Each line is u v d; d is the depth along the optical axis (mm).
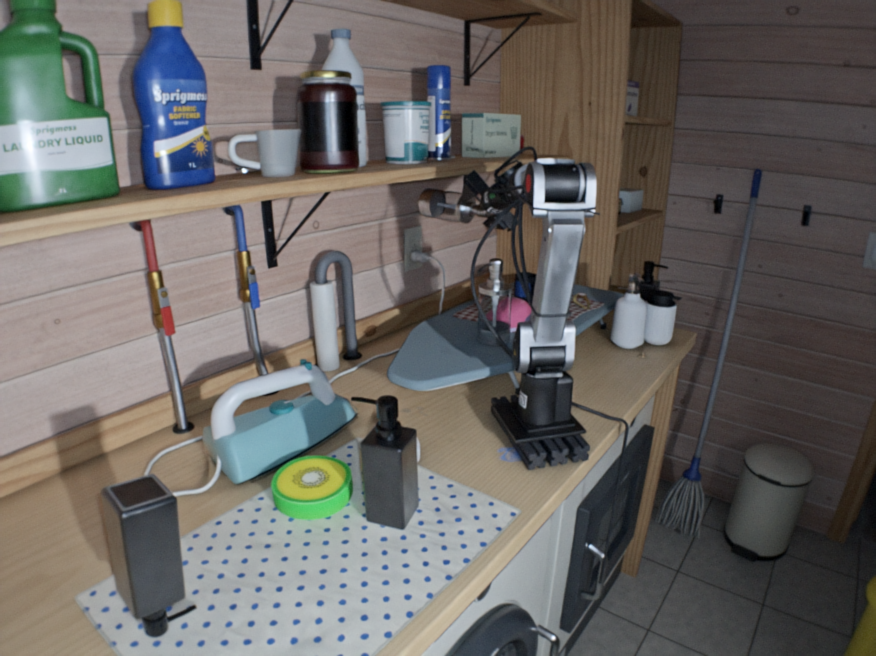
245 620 580
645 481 1651
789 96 1598
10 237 518
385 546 704
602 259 1579
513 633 900
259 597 614
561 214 756
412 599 619
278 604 605
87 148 633
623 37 1349
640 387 1139
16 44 540
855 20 1403
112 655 519
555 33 1458
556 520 1104
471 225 1659
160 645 538
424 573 659
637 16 1587
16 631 529
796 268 1741
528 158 1352
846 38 1437
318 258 1212
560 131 1541
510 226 1155
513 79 1580
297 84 1058
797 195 1674
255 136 848
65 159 616
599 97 1441
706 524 2015
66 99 597
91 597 591
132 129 829
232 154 842
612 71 1396
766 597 1648
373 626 581
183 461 876
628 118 1463
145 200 635
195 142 758
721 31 1662
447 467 875
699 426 2124
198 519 742
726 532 1926
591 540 1207
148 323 926
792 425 1888
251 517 751
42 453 797
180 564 528
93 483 806
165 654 528
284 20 996
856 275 1624
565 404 924
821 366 1771
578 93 1473
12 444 770
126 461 868
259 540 707
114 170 677
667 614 1620
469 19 1393
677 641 1519
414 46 1293
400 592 629
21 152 577
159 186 736
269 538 712
